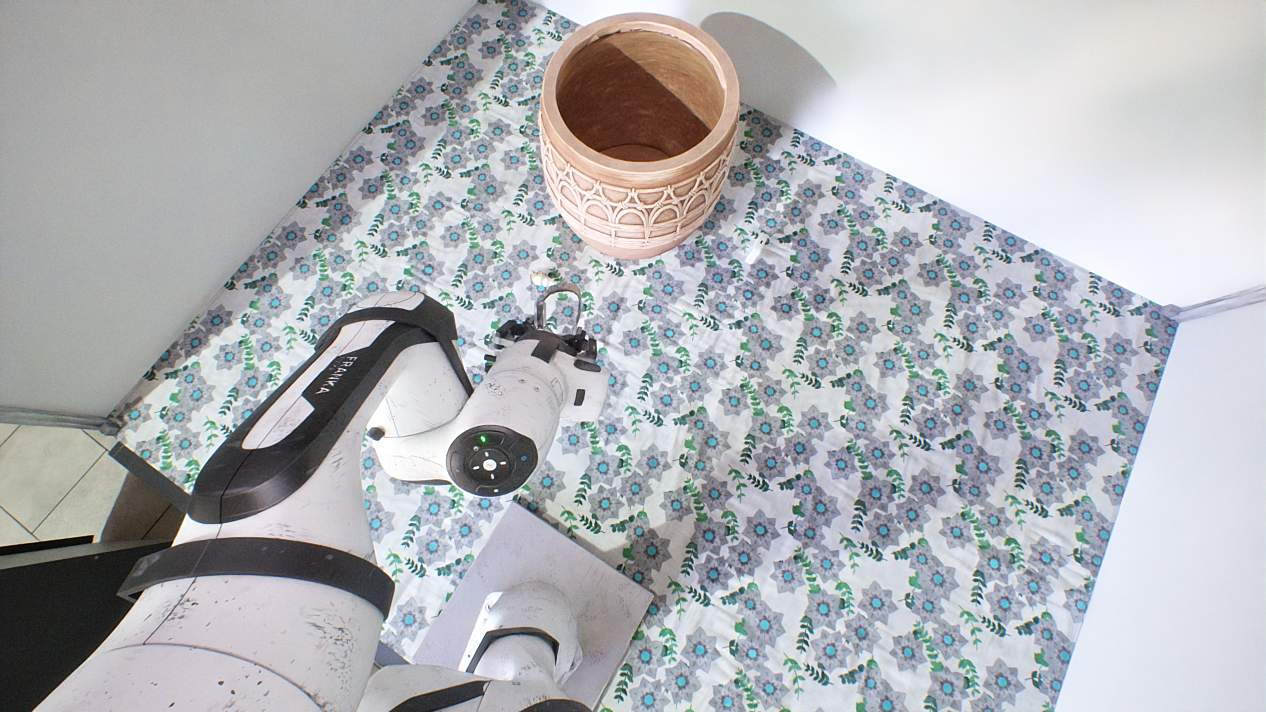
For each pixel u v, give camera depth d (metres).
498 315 0.893
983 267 0.911
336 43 0.857
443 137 0.998
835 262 0.916
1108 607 0.727
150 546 1.148
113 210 0.695
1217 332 0.804
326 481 0.235
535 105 1.018
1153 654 0.645
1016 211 0.884
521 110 1.015
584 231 0.801
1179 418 0.784
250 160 0.832
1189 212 0.729
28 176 0.599
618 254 0.862
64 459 1.614
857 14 0.746
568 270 0.916
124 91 0.637
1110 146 0.711
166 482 0.820
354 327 0.344
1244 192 0.670
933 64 0.748
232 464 0.224
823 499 0.801
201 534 0.207
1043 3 0.615
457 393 0.403
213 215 0.825
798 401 0.846
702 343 0.875
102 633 1.032
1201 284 0.813
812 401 0.845
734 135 0.686
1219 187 0.681
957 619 0.752
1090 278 0.904
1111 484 0.804
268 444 0.235
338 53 0.870
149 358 0.859
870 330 0.879
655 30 0.716
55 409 0.767
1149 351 0.865
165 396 0.856
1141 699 0.631
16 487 1.591
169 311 0.846
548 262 0.921
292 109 0.849
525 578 0.760
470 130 1.003
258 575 0.197
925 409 0.840
